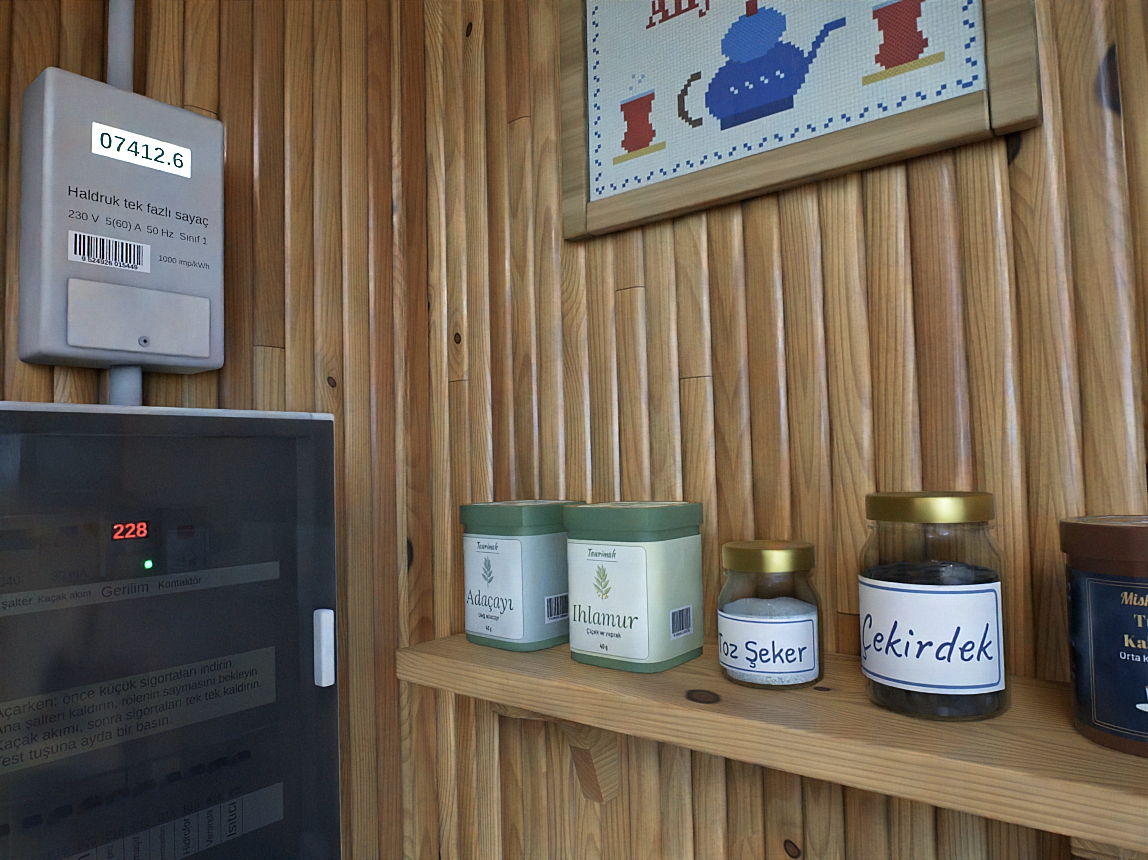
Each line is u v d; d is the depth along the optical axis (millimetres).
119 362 565
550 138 749
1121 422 457
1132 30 457
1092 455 467
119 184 562
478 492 799
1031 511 489
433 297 849
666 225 663
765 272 604
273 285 718
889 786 372
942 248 523
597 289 707
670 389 657
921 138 509
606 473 697
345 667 757
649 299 672
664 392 660
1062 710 417
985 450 504
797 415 585
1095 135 468
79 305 534
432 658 582
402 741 811
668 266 662
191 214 603
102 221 552
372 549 795
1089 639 368
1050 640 478
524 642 584
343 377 778
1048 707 423
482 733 788
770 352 600
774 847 589
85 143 545
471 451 808
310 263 750
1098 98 467
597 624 538
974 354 510
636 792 669
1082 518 401
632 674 518
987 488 503
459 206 827
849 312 562
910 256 541
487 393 797
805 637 470
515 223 774
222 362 618
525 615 585
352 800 758
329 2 780
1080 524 371
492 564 603
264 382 706
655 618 518
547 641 595
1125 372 457
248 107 707
